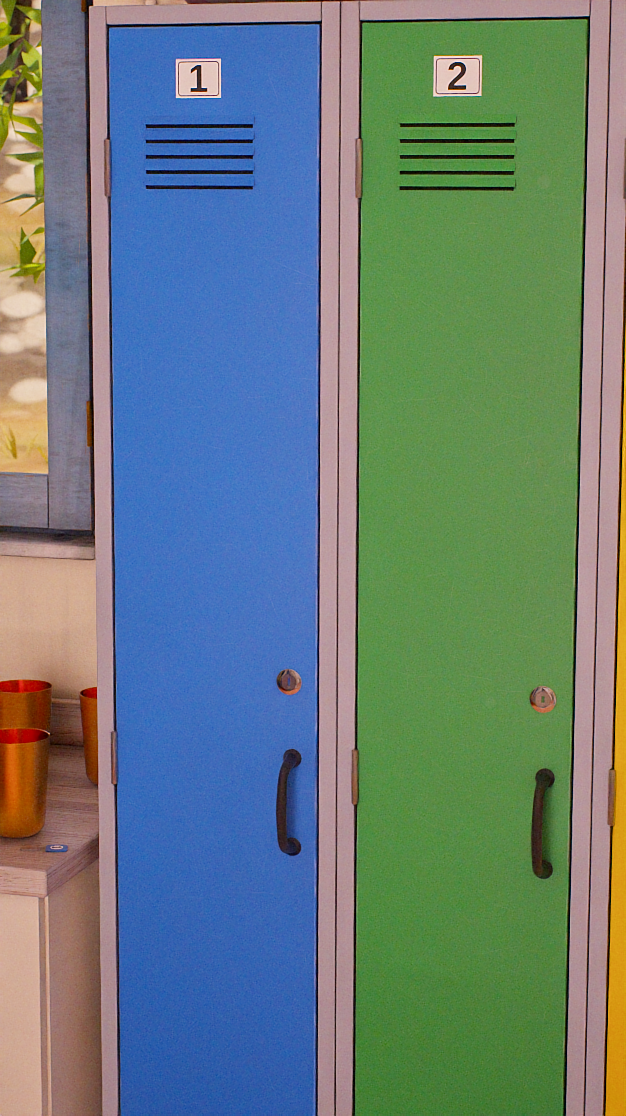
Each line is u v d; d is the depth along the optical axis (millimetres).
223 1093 2599
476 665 2433
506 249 2355
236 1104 2596
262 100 2406
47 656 3046
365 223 2394
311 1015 2552
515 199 2344
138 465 2510
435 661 2446
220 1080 2597
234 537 2491
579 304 2342
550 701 2414
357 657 2480
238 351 2456
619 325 2333
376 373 2416
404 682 2460
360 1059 2543
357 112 2378
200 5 2409
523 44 2318
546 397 2367
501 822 2452
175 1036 2605
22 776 2580
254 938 2558
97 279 2491
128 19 2435
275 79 2398
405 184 2372
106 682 2562
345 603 2465
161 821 2569
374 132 2376
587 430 2360
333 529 2456
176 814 2562
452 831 2470
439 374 2396
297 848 2521
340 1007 2540
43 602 3035
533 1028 2478
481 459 2397
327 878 2521
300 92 2393
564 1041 2471
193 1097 2610
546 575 2396
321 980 2542
